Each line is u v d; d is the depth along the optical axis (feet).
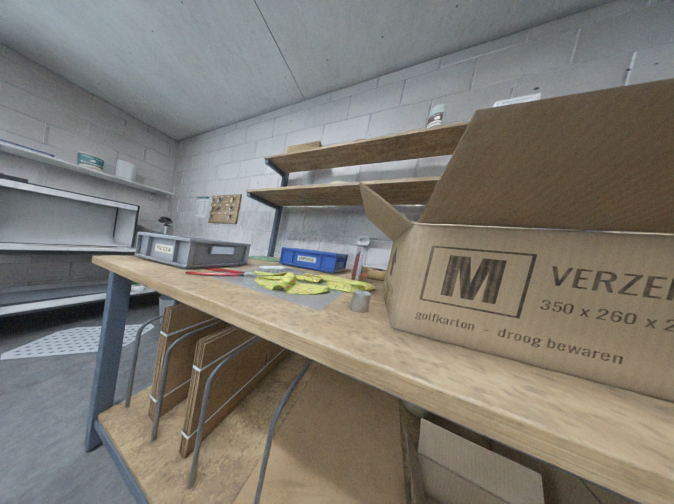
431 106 2.579
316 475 1.328
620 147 0.323
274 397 1.979
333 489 1.261
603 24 1.883
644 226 0.438
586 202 0.424
